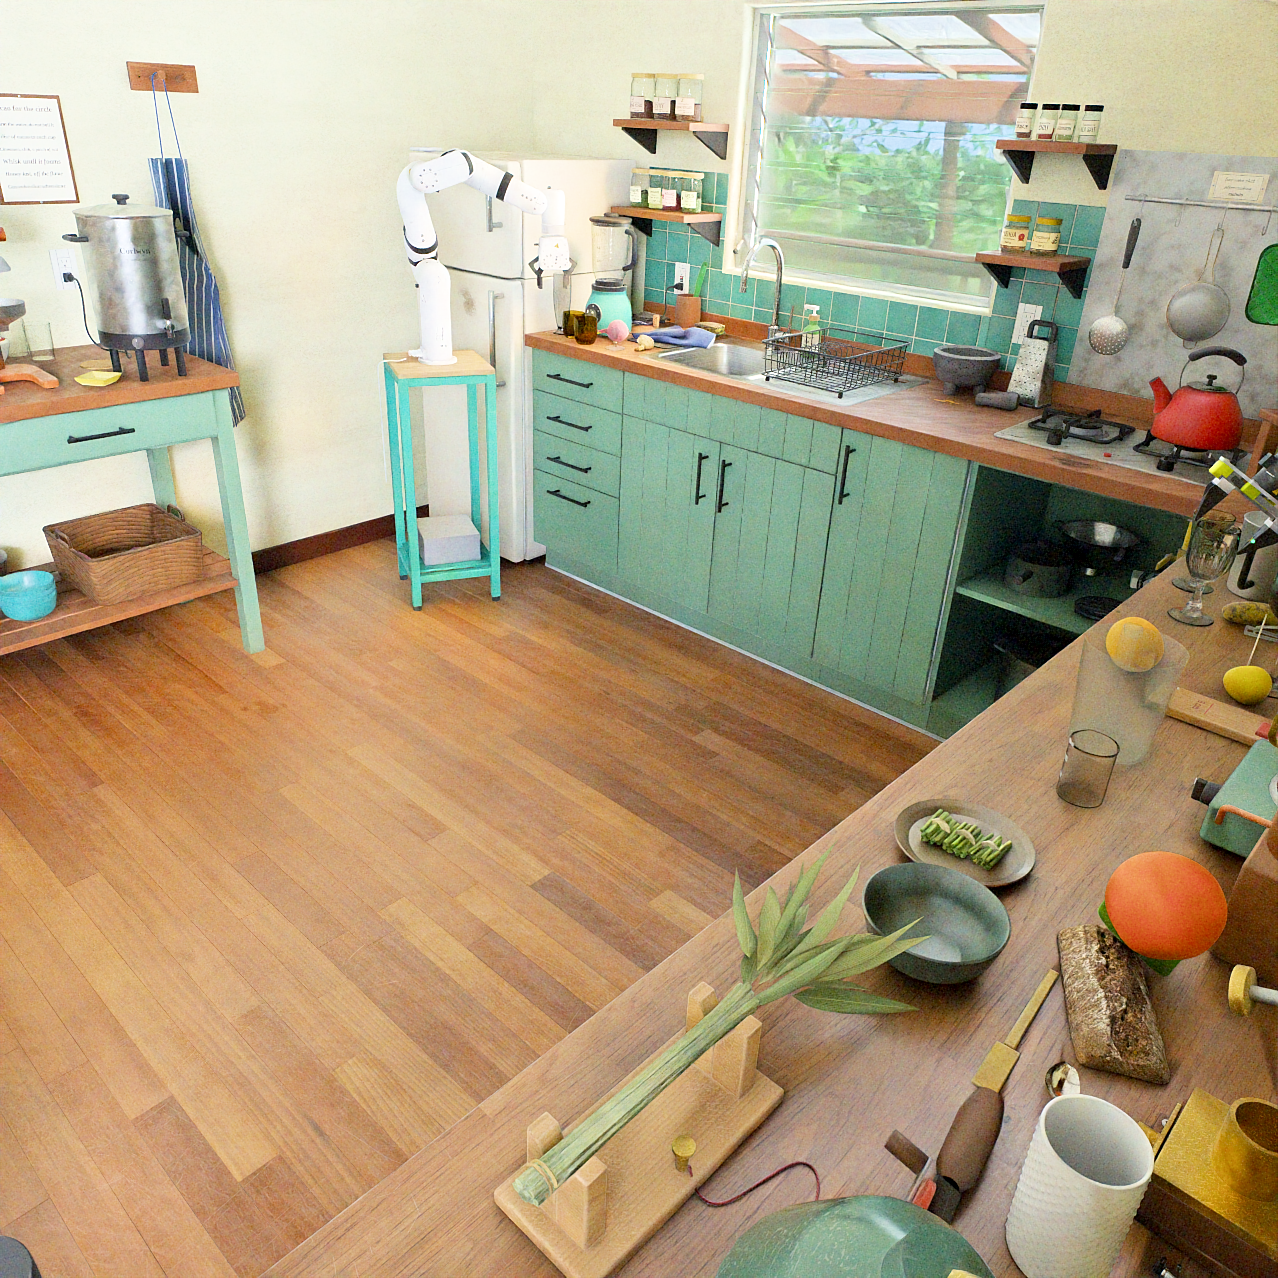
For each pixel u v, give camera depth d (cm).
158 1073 186.9
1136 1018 87.1
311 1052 192.4
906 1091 83.6
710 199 357.8
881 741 297.1
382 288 380.9
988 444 255.0
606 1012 89.6
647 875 240.9
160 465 335.1
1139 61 257.4
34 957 210.5
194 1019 198.1
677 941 222.1
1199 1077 86.0
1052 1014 91.5
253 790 264.0
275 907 226.3
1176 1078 85.8
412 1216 72.5
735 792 271.8
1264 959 95.4
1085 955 94.4
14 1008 198.7
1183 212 260.4
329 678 316.4
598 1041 86.8
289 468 378.2
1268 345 256.7
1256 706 142.7
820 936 87.4
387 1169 172.0
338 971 210.5
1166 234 264.6
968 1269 32.5
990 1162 78.2
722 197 354.2
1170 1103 83.6
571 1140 68.9
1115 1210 64.5
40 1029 194.6
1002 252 281.4
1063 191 279.0
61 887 229.2
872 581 290.0
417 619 354.9
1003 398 284.7
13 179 284.0
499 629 350.7
